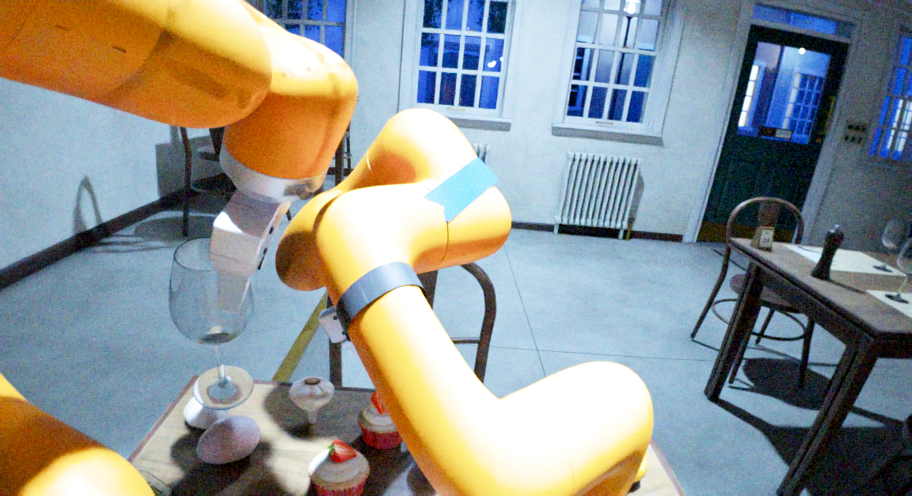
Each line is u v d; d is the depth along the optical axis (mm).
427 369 274
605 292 3055
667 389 2059
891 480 1519
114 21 162
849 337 1281
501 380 2034
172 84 200
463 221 378
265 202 358
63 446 219
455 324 2478
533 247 3820
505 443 256
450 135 419
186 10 188
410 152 411
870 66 3715
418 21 3753
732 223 2241
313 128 306
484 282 1126
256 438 581
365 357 307
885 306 1266
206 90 215
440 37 3818
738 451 1686
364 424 620
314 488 556
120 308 1617
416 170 411
